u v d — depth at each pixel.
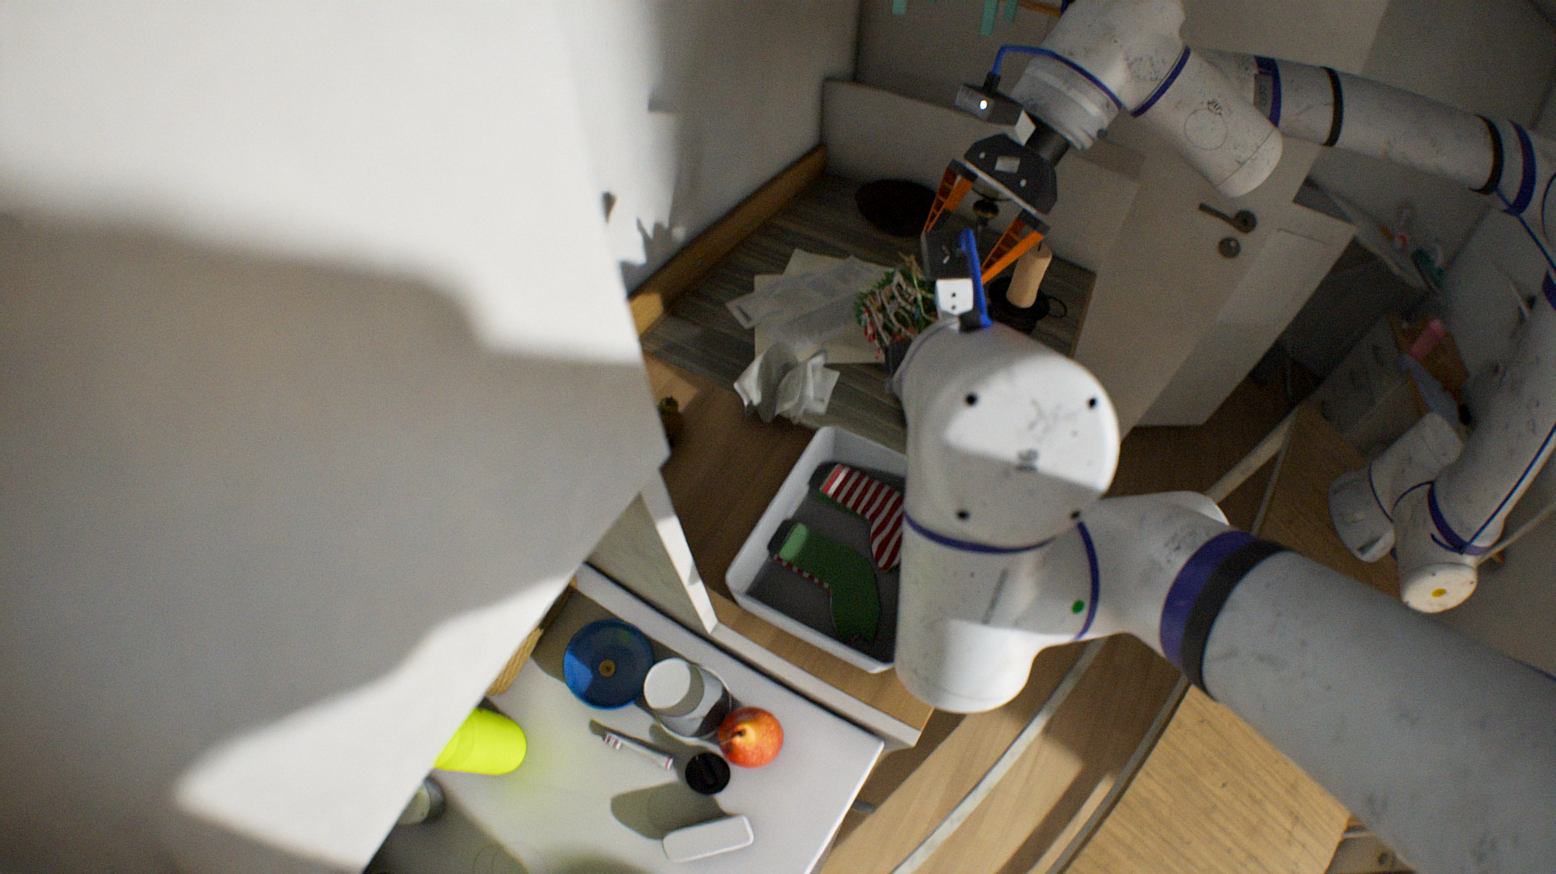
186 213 0.054
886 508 0.679
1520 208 0.218
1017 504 0.251
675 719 0.484
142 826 0.056
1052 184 0.466
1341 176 1.429
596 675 0.597
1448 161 0.274
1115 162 0.909
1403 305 1.560
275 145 0.065
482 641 0.203
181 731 0.076
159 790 0.065
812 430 0.754
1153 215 1.005
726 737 0.511
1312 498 0.806
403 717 0.169
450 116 0.099
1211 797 0.545
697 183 0.806
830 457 0.720
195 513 0.077
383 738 0.161
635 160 0.662
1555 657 0.421
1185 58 0.343
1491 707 0.079
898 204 1.051
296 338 0.090
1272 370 1.956
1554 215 0.162
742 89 0.768
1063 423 0.234
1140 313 1.206
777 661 0.588
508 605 0.212
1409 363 1.154
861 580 0.629
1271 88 0.379
